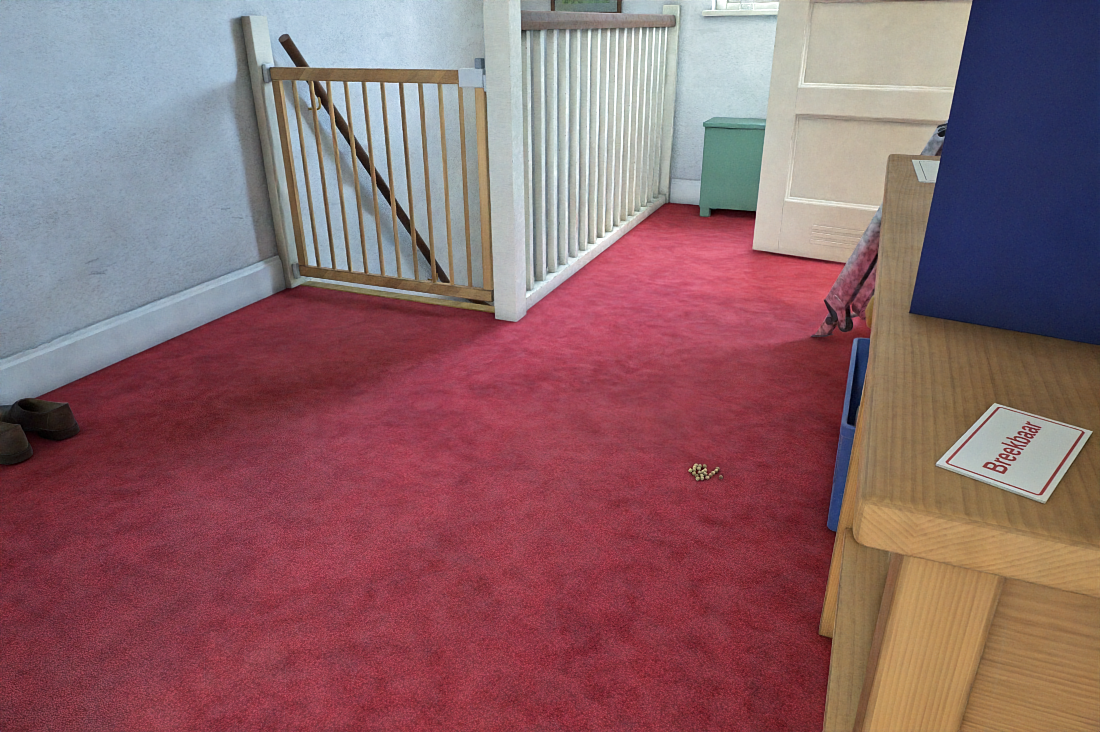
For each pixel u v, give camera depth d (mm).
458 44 3818
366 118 2529
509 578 1377
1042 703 305
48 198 2033
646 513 1556
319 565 1414
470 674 1174
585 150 3008
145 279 2349
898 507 269
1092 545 248
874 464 293
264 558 1434
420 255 3797
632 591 1343
